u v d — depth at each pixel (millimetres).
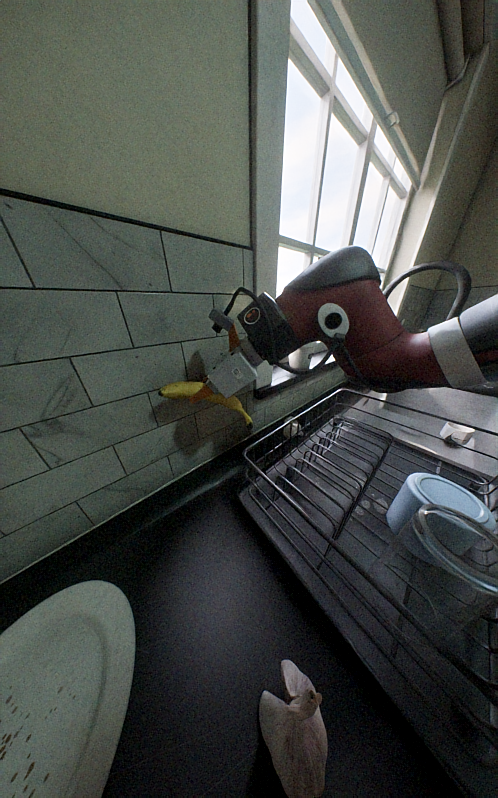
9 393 200
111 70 177
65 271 197
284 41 248
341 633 194
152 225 230
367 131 571
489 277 1441
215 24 212
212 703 169
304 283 209
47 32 151
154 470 357
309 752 133
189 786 140
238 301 351
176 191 240
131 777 144
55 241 186
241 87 248
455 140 765
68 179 182
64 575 258
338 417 553
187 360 323
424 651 188
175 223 251
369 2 397
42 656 193
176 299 278
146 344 272
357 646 192
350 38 397
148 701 172
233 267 320
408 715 158
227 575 251
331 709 165
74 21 157
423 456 424
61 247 189
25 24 145
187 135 229
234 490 371
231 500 351
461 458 721
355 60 410
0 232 164
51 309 199
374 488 336
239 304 354
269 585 241
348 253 194
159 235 238
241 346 262
